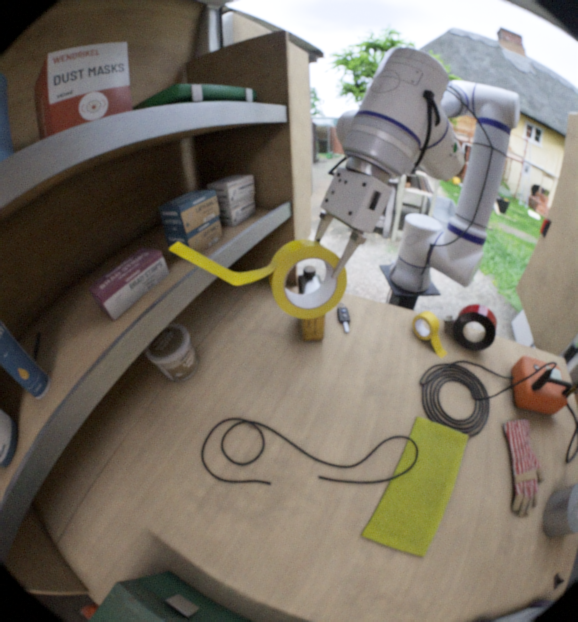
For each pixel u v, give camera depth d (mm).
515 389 457
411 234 808
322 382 575
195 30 341
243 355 644
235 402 538
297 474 411
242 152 596
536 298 936
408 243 839
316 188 4752
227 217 587
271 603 196
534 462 297
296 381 580
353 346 654
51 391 230
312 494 378
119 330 331
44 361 271
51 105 106
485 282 2165
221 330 715
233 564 260
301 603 196
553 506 180
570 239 613
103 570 164
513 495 274
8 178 78
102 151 169
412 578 208
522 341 1418
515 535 194
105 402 509
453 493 331
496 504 276
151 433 462
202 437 468
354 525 321
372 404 521
